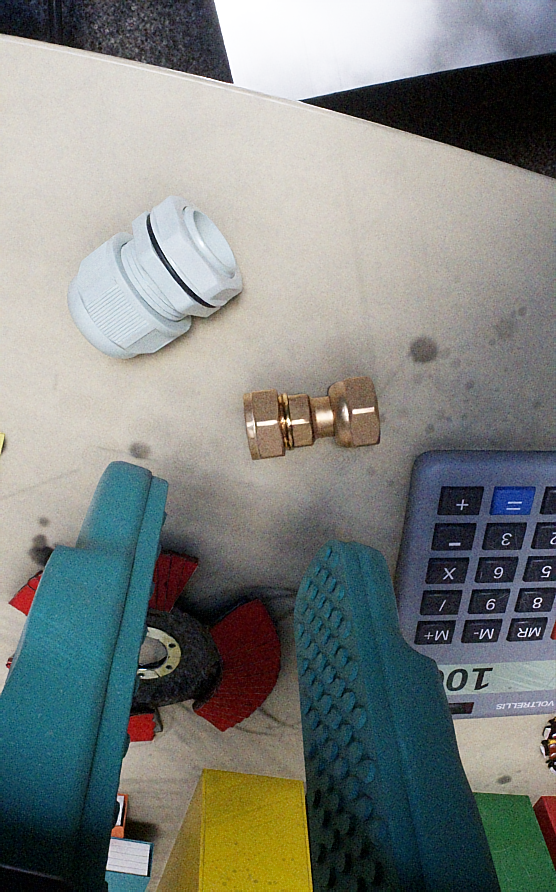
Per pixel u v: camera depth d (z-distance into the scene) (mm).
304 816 349
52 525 273
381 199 216
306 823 346
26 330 232
